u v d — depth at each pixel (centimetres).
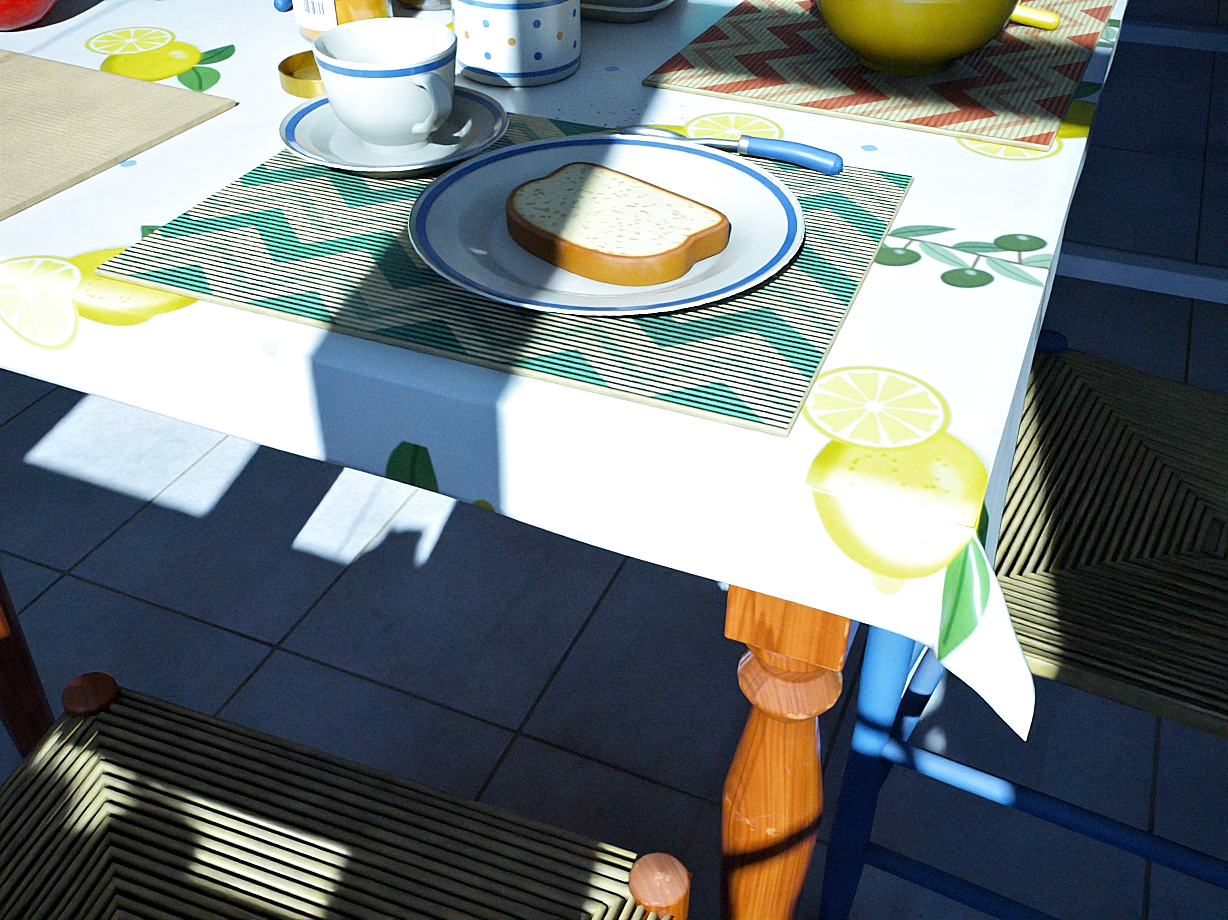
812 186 67.7
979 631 44.7
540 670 140.3
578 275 58.0
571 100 79.6
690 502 49.4
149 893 67.1
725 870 76.0
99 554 156.8
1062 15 92.2
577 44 82.5
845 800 99.8
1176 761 129.8
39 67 83.1
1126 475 97.8
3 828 70.2
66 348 61.1
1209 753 130.7
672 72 82.6
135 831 70.2
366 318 56.1
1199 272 172.6
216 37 89.9
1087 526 92.3
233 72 83.9
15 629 104.4
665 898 65.4
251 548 157.7
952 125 74.8
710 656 142.0
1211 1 346.5
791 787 68.5
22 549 157.7
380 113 66.5
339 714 135.0
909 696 111.9
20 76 81.7
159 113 76.5
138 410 183.2
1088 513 93.7
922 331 55.9
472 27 79.6
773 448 48.6
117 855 69.1
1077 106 78.4
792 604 58.6
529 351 53.7
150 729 75.9
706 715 134.8
